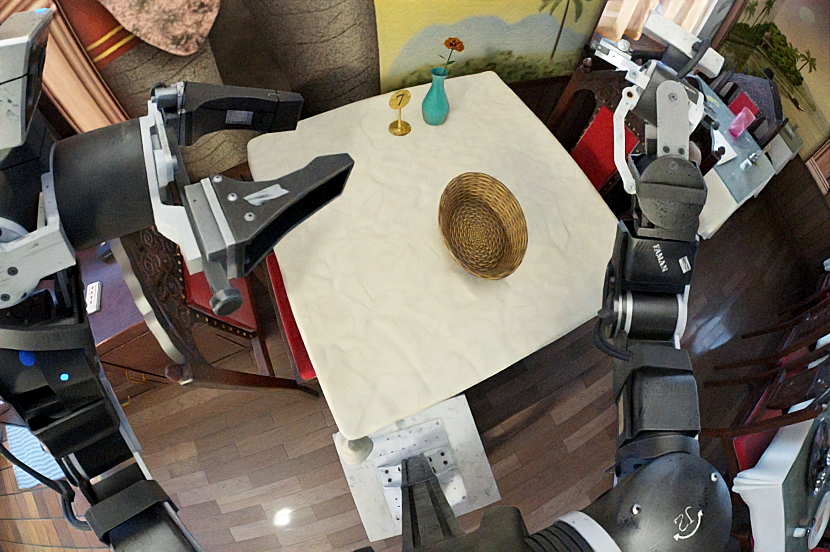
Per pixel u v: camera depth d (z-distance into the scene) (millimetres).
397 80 938
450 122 839
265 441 1205
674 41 202
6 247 64
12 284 73
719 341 1399
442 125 834
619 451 211
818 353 595
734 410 1247
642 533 131
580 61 1123
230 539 1024
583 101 1404
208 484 1110
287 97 188
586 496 1141
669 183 214
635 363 229
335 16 656
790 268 1625
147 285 427
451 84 897
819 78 787
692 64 173
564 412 1282
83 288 138
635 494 154
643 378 222
